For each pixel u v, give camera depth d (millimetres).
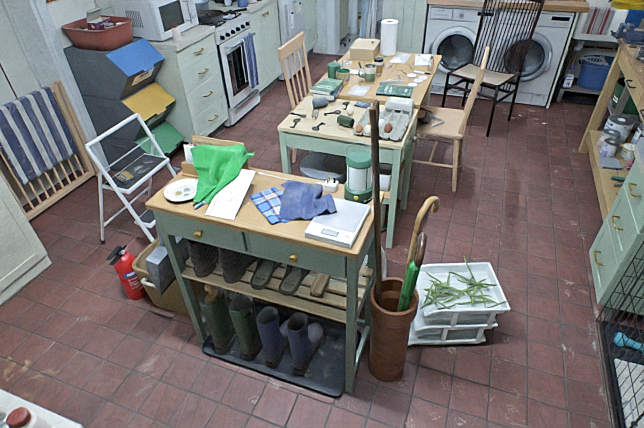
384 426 1767
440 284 1996
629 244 1880
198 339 2095
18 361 2052
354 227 1373
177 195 1575
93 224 2860
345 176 2591
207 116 3505
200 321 2017
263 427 1777
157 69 3045
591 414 1784
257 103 4323
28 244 2396
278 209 1491
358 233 1391
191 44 3127
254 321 1913
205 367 2001
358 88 2669
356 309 1543
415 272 1489
